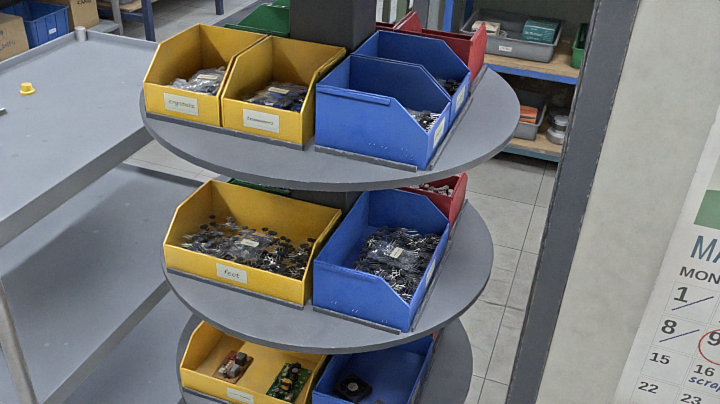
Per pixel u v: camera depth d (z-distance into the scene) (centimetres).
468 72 97.6
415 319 97.4
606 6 50.8
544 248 62.7
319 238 99.9
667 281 60.3
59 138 121.6
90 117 129.3
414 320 98.3
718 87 51.1
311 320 97.4
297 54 95.7
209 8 472.6
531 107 291.8
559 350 68.2
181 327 182.7
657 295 61.3
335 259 104.3
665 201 56.8
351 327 96.5
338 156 84.4
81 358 124.6
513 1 302.3
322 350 93.5
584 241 61.3
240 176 81.1
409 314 94.5
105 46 161.5
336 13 91.5
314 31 94.0
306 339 94.1
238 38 97.7
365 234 115.5
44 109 131.4
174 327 182.6
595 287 63.2
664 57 51.4
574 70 264.8
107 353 127.3
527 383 71.3
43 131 123.7
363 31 95.7
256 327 95.7
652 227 58.4
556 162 302.5
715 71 50.6
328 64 87.8
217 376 121.5
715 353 62.1
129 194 172.3
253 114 86.1
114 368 169.5
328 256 100.6
